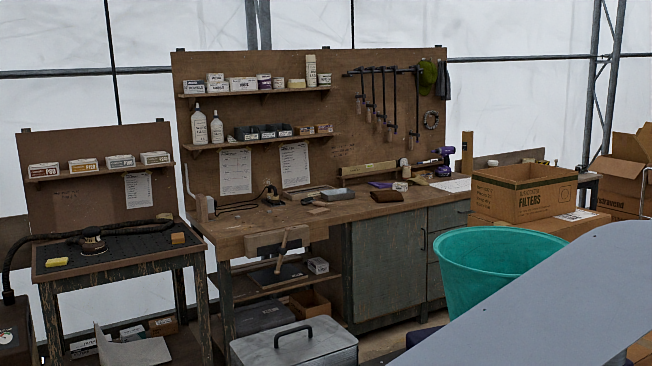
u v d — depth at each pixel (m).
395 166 3.872
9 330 2.444
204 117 3.038
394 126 3.710
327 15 3.844
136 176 3.020
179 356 2.907
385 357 1.504
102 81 3.189
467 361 1.031
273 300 3.343
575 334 0.971
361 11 3.978
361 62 3.614
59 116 3.109
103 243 2.583
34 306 3.231
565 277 1.118
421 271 3.418
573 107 5.399
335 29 3.901
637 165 4.632
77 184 2.875
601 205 5.050
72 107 3.134
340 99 3.586
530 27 4.884
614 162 4.833
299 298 3.437
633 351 1.528
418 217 3.320
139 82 3.295
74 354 2.906
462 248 1.526
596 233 1.201
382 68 3.574
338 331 1.271
